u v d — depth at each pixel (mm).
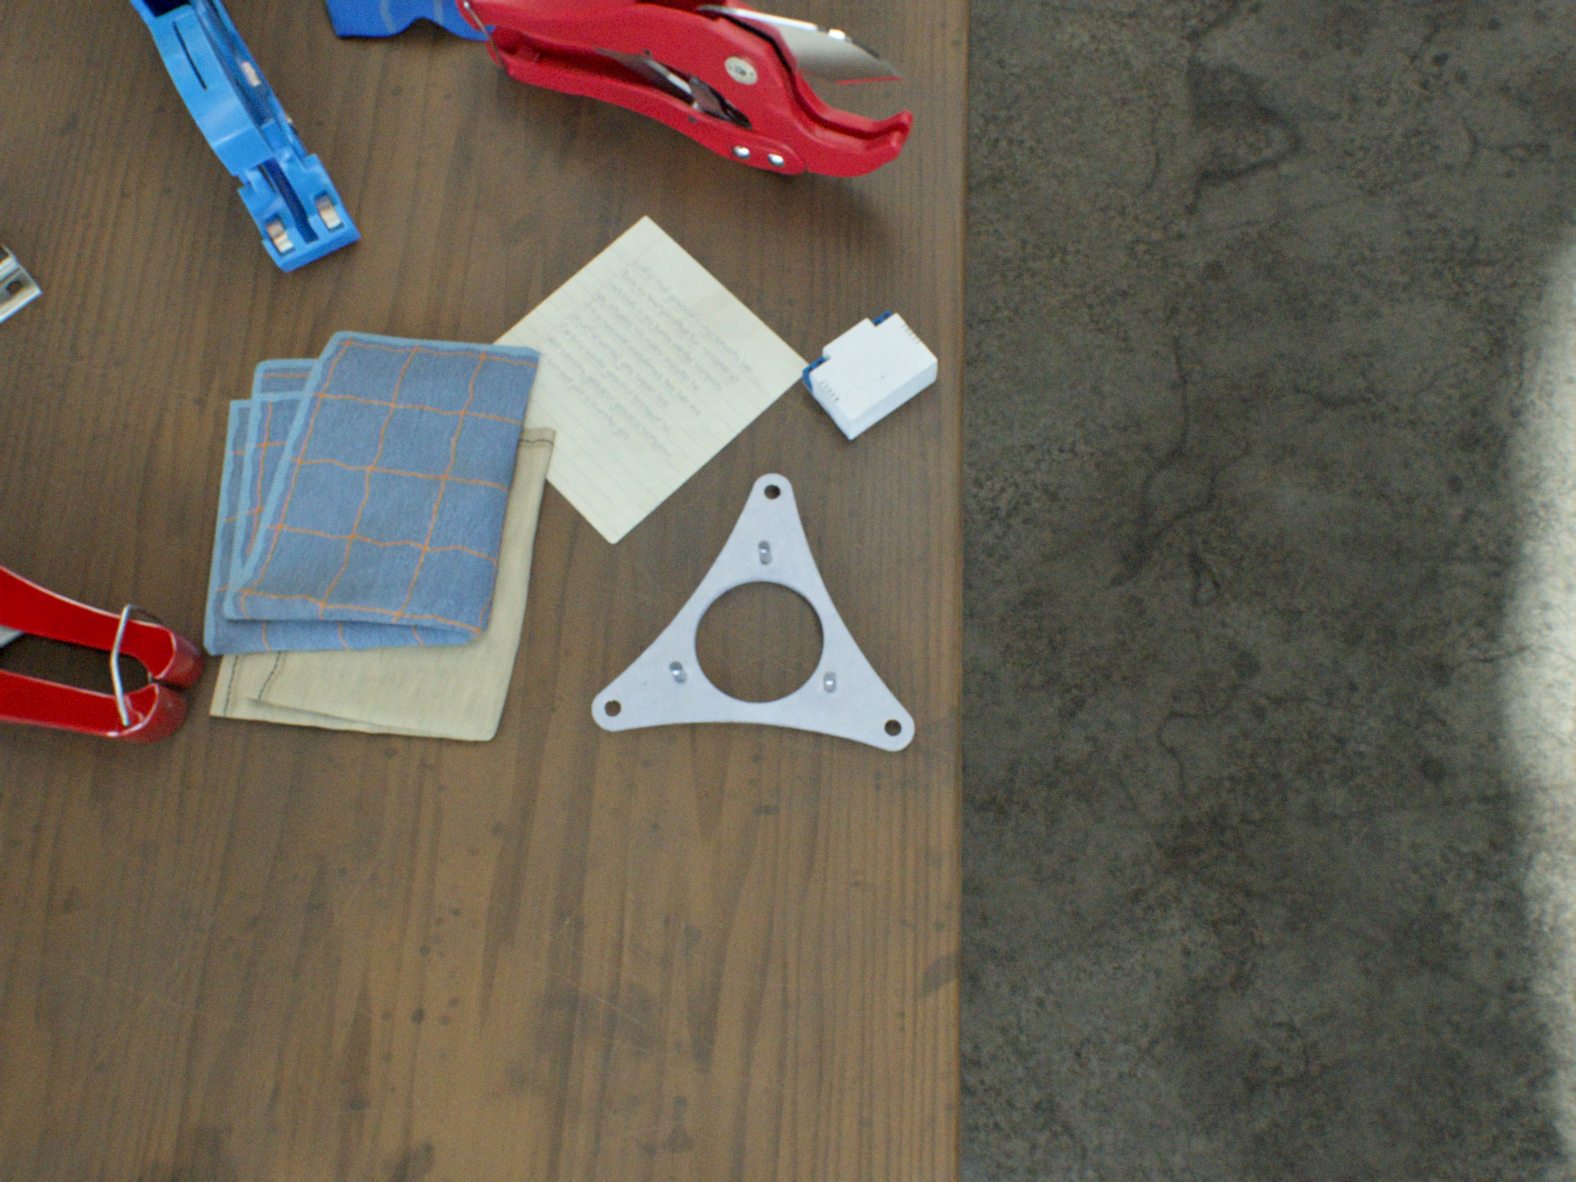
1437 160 1628
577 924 468
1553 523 1476
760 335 538
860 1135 442
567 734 490
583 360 538
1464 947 1342
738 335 538
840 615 499
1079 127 1669
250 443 522
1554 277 1570
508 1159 445
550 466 524
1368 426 1523
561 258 554
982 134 1673
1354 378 1543
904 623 497
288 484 509
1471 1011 1323
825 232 552
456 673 495
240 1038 462
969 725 1436
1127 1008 1339
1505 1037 1314
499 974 464
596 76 553
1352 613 1455
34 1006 469
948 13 583
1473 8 1694
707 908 467
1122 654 1453
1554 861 1364
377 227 563
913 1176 437
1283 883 1370
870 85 573
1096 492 1514
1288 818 1390
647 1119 447
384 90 585
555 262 554
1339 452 1515
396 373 526
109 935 475
